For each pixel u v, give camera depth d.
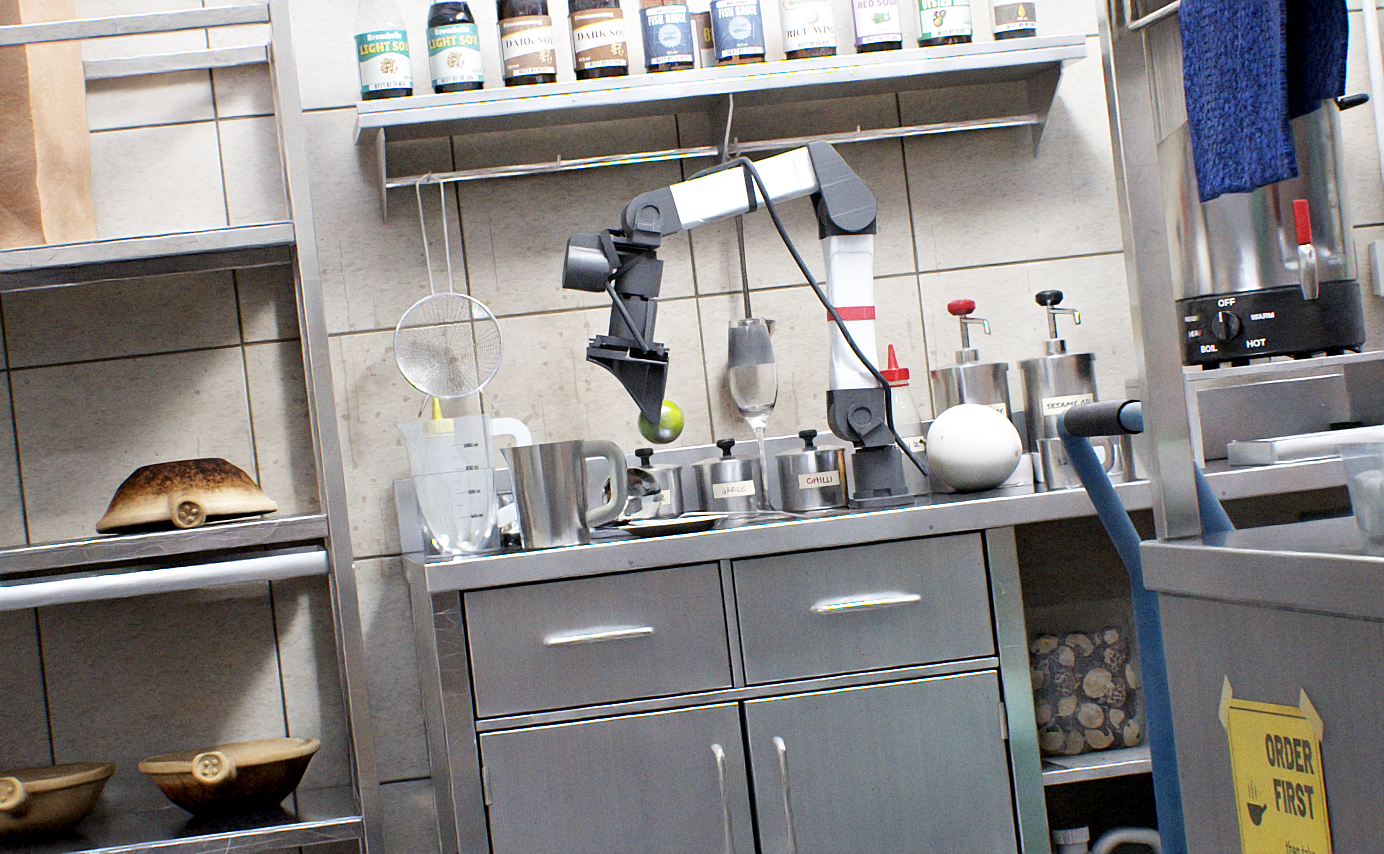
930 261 4.353
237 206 4.224
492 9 4.275
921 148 4.353
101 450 4.196
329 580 4.202
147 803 4.198
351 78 4.247
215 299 4.219
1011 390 4.367
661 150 4.304
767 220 4.323
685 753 3.773
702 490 4.132
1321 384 4.408
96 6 4.202
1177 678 2.537
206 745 4.210
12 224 3.895
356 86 4.248
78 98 4.065
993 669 3.832
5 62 3.883
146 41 4.210
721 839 3.777
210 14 3.827
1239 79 2.198
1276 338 4.069
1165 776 3.011
